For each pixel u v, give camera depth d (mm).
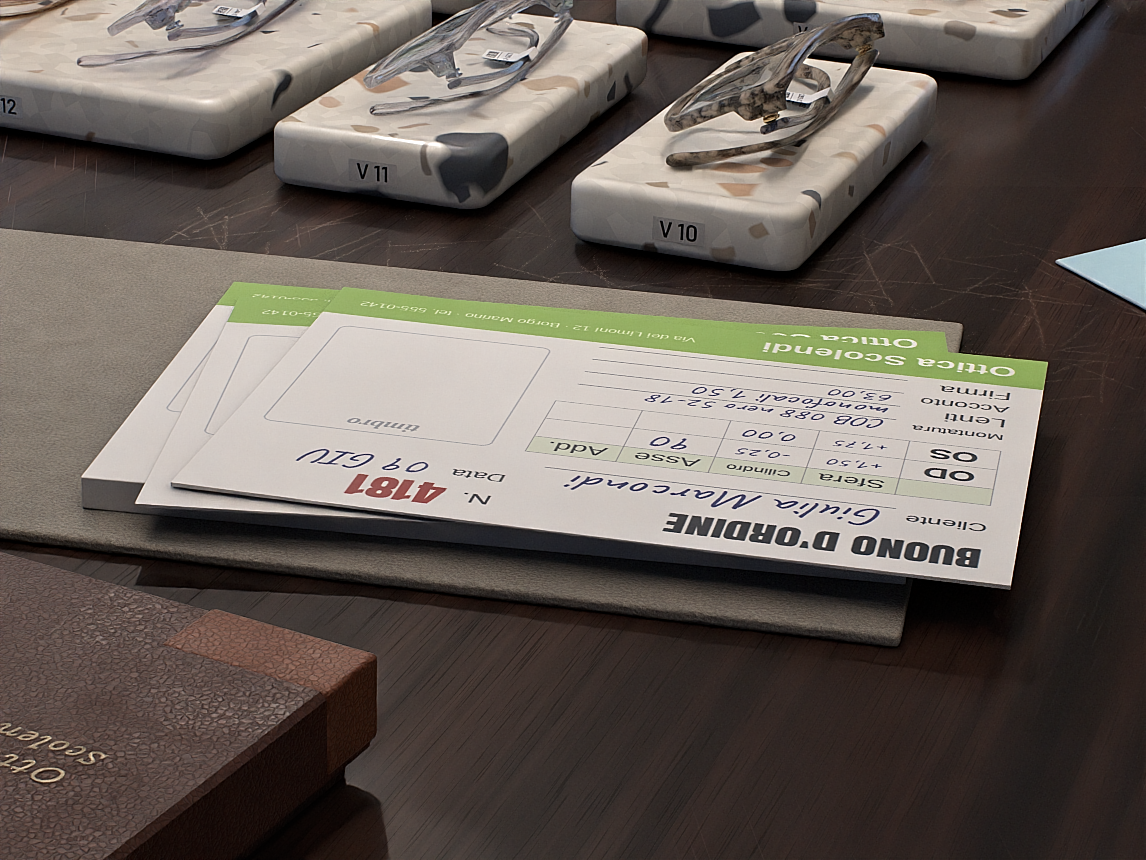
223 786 525
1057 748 599
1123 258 894
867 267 888
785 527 665
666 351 772
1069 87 1094
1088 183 978
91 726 539
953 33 1091
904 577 662
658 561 671
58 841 499
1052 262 897
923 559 650
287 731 543
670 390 745
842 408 737
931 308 854
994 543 660
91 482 686
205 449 698
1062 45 1154
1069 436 762
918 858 556
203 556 669
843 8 1107
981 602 664
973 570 645
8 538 679
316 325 782
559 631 644
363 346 768
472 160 913
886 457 707
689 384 749
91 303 825
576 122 997
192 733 537
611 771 584
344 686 560
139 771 523
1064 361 815
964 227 928
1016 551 656
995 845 561
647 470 695
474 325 786
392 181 924
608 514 669
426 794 573
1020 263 896
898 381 756
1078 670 633
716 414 730
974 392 750
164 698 550
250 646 571
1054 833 566
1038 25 1095
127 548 673
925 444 716
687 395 742
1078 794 581
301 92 1010
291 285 845
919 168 988
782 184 892
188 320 814
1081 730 607
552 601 654
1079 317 850
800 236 869
